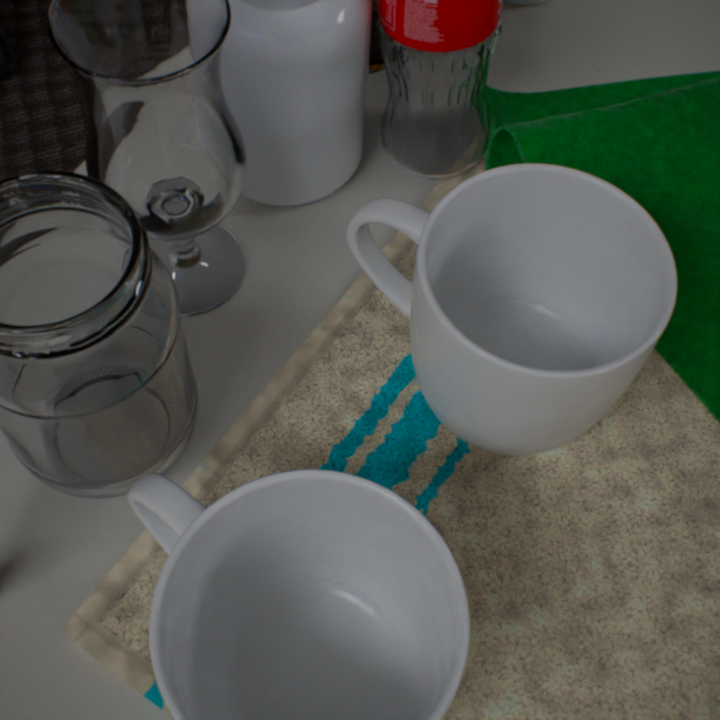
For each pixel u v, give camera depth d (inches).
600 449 15.91
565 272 16.14
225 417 16.10
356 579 14.11
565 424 14.09
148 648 14.07
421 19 15.56
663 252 13.84
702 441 16.05
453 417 14.82
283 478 11.90
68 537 15.00
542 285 16.56
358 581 14.11
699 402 16.41
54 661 14.08
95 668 14.05
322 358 16.55
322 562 14.06
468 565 14.86
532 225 15.56
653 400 16.40
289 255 17.76
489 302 16.77
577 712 13.86
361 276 17.40
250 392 16.35
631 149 18.72
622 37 20.90
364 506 12.38
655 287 14.17
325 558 13.97
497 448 15.12
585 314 16.32
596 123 18.68
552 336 16.59
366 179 18.70
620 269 15.13
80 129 57.11
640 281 14.69
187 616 12.56
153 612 11.02
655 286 14.17
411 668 13.60
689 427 16.17
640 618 14.56
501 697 13.92
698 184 18.67
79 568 14.76
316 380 16.33
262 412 16.00
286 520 12.96
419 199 18.51
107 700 13.85
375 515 12.45
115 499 15.33
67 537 15.00
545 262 16.17
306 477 11.94
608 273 15.44
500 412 13.84
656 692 14.04
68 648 14.18
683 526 15.31
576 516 15.32
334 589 14.23
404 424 15.99
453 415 14.75
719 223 18.35
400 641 13.84
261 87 15.50
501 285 16.68
